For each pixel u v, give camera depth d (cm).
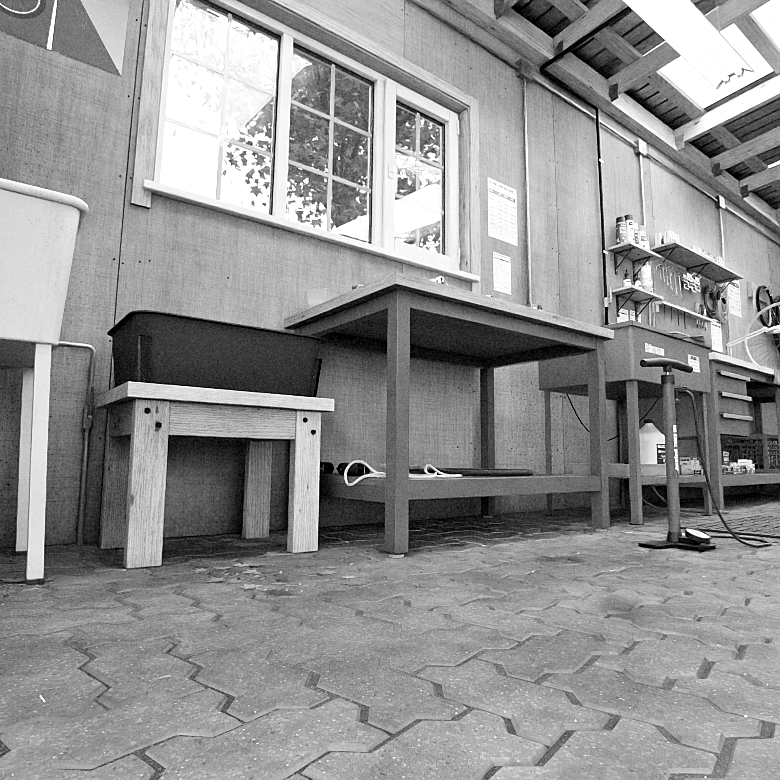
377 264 252.5
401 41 274.6
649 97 407.4
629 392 248.6
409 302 166.8
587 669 73.3
